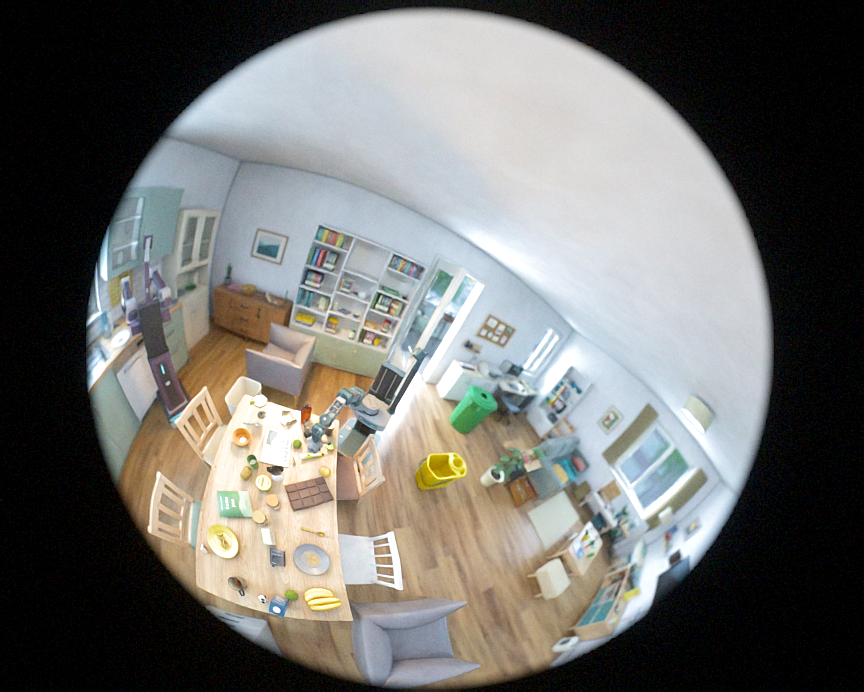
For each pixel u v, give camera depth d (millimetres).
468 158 639
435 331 5653
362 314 2895
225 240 1542
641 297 698
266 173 1284
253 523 446
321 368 2805
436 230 2501
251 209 1500
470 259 2863
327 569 462
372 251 2429
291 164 1278
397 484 1848
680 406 1082
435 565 1099
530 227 1072
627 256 545
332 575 441
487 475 2282
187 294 1070
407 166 972
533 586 870
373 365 3089
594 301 1485
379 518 1398
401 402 3129
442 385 3875
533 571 1094
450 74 146
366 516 1359
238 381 1302
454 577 1000
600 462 2733
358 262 2459
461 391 3756
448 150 628
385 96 286
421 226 2423
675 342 605
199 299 1330
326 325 2579
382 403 1703
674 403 1275
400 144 686
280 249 2010
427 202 1690
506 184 725
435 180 1069
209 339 1706
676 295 377
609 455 2551
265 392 1857
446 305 2167
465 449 2837
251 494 577
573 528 1818
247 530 386
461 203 1322
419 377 4043
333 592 344
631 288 733
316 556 501
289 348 2047
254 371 1534
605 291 1094
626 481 2014
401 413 2909
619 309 1129
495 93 186
